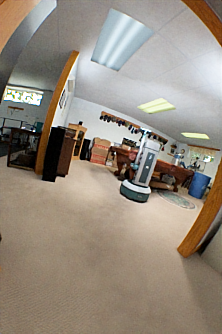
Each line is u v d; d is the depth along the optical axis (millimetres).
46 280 383
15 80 2407
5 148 2555
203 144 4394
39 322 162
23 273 359
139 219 1306
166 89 1883
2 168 1407
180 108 2406
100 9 511
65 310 262
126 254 737
